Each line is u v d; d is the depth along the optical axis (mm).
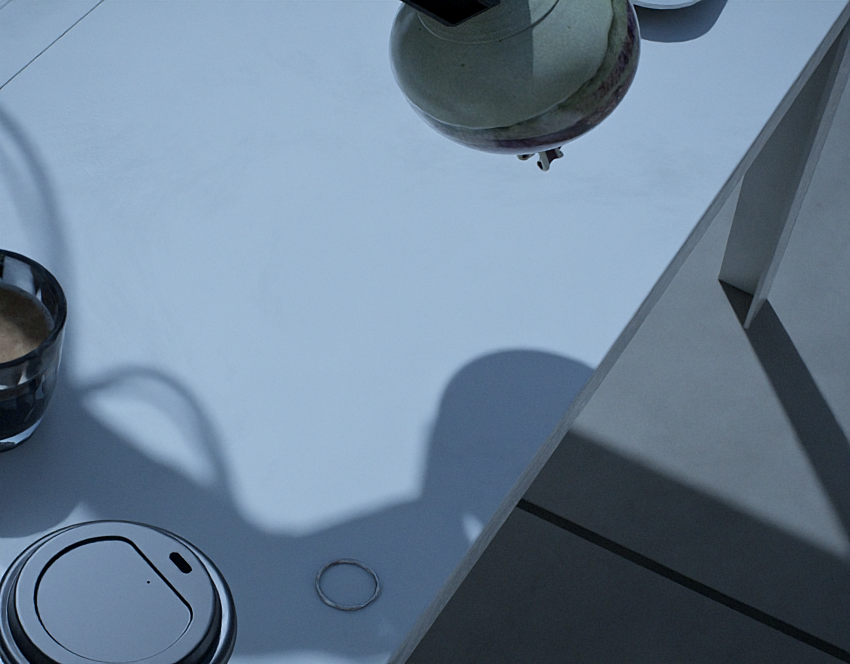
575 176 1139
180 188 1089
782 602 1810
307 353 1024
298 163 1114
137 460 963
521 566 1797
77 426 972
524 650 1738
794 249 2120
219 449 975
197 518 946
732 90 1211
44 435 965
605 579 1801
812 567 1841
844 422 1967
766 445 1933
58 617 734
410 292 1062
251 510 954
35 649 723
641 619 1777
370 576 938
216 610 746
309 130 1133
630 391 1954
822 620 1802
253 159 1111
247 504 956
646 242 1112
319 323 1038
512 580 1786
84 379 992
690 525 1855
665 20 1247
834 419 1968
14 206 1062
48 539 755
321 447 985
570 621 1765
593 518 1845
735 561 1834
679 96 1199
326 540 948
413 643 949
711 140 1177
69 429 970
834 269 2109
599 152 1155
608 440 1909
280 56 1172
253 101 1143
